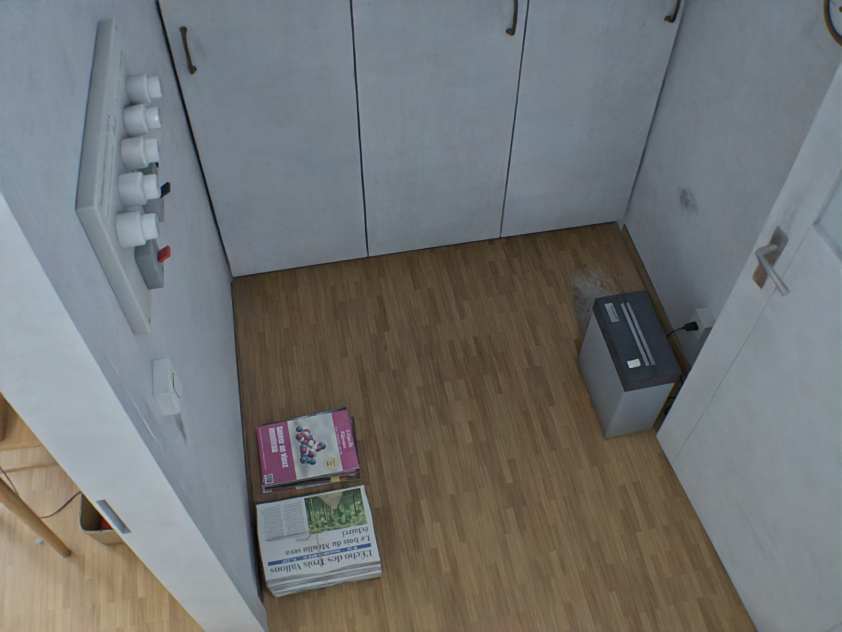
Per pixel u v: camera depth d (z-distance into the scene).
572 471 2.500
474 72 2.329
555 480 2.482
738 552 2.201
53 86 1.008
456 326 2.826
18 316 0.900
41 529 2.119
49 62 1.000
